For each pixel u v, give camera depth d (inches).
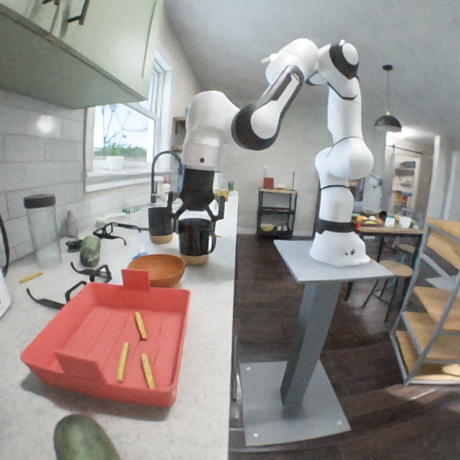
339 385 37.92
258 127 15.25
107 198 35.81
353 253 26.19
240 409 33.07
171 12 46.32
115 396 6.14
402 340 46.66
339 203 24.76
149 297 12.85
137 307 12.78
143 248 23.78
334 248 25.38
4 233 12.33
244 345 51.78
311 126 138.59
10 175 15.06
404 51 50.84
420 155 183.16
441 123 106.60
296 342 32.18
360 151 20.74
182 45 66.07
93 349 8.85
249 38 62.06
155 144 64.53
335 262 25.33
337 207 24.93
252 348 50.79
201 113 16.55
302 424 29.08
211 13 48.15
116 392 5.99
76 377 5.54
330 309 28.38
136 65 19.28
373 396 33.40
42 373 5.46
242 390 37.37
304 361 30.71
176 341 10.73
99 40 11.96
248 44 66.21
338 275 22.64
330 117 24.01
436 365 35.13
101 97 20.33
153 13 18.98
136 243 25.59
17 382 5.26
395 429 24.33
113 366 8.16
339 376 40.50
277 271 97.64
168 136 67.07
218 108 16.99
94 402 6.08
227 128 17.47
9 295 9.86
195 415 6.61
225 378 8.74
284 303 72.33
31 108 16.16
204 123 16.75
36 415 4.32
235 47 68.80
